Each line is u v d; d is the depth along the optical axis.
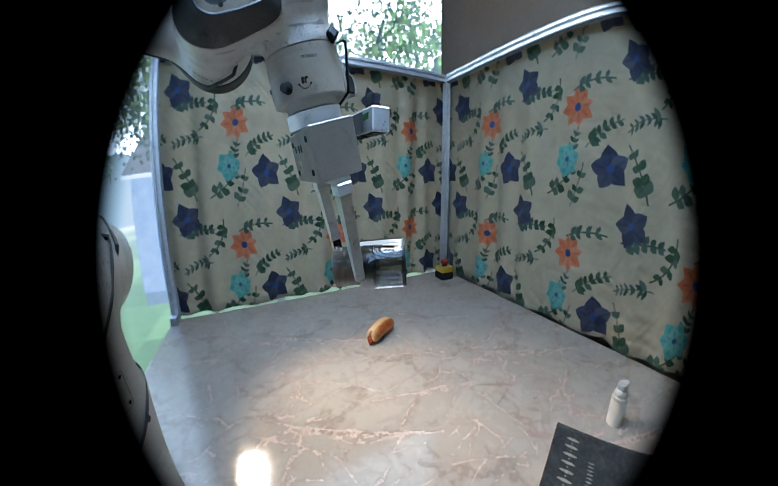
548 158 0.918
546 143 0.916
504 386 0.641
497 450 0.479
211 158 0.939
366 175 1.254
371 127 0.322
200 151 0.919
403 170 1.320
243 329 0.900
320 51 0.275
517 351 0.775
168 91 0.830
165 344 0.784
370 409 0.584
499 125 1.107
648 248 0.652
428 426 0.539
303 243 1.162
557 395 0.598
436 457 0.472
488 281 1.251
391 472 0.447
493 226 1.200
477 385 0.649
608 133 0.725
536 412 0.557
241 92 0.952
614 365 0.677
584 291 0.832
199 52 0.226
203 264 0.994
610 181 0.741
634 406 0.531
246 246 1.042
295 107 0.294
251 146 0.995
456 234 1.414
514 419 0.544
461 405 0.590
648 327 0.668
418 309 1.046
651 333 0.661
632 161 0.670
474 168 1.270
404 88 1.257
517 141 1.032
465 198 1.346
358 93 1.169
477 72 1.177
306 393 0.627
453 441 0.503
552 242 0.935
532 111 0.940
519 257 1.058
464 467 0.451
